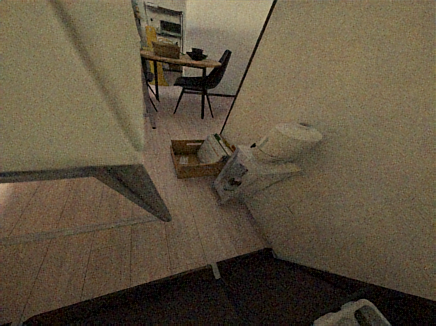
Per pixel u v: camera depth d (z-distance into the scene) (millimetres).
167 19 2710
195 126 1616
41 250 594
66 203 753
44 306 485
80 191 815
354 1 297
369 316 292
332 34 341
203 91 1465
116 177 156
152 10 2566
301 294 420
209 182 1020
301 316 347
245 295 455
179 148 1110
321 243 477
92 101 55
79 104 55
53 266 563
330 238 445
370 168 325
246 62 2161
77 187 831
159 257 640
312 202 478
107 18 62
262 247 742
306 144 349
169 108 1873
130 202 813
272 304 400
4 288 501
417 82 246
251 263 661
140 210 787
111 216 739
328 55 357
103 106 58
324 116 393
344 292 401
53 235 487
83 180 871
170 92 2361
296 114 469
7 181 116
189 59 1277
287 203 584
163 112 1755
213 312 405
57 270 556
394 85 270
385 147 297
